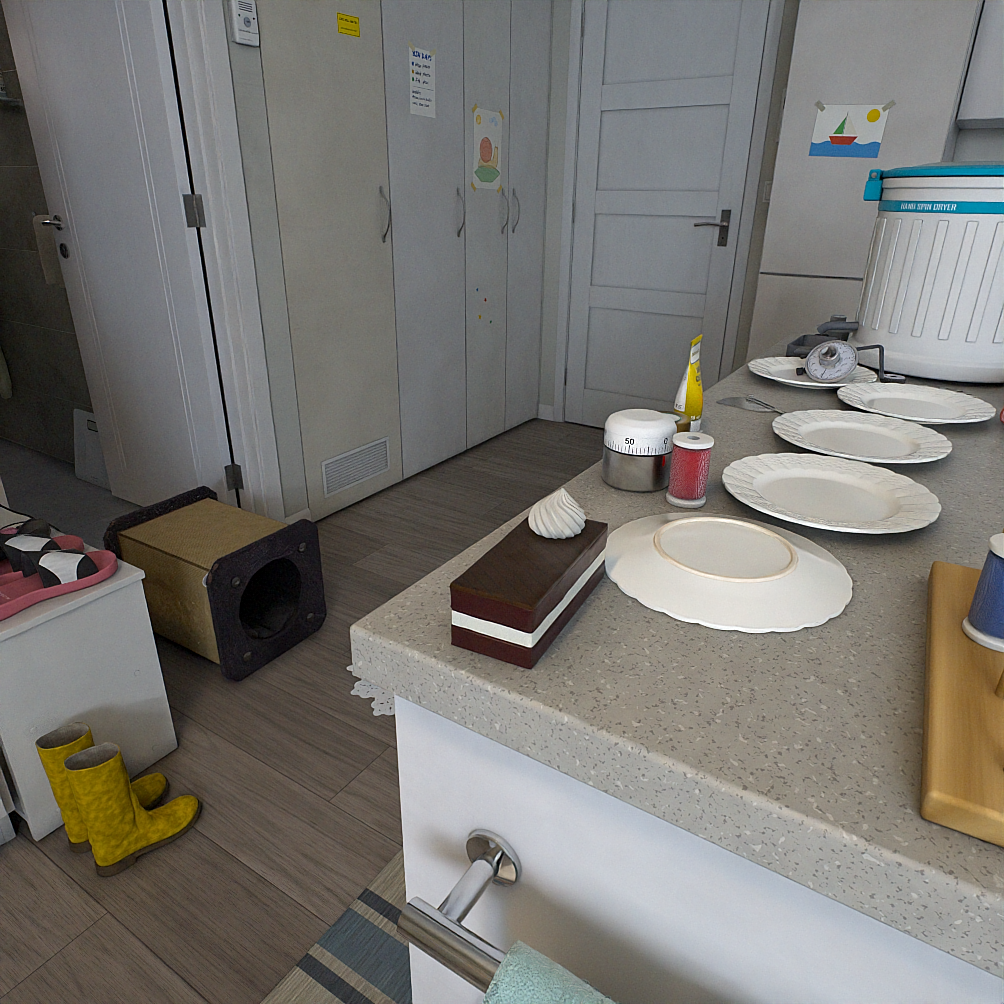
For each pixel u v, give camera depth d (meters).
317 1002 1.098
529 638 0.385
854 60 2.258
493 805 0.444
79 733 1.326
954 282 0.951
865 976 0.334
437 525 2.680
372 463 2.870
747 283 3.148
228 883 1.290
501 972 0.373
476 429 3.461
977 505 0.608
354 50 2.327
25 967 1.147
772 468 0.656
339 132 2.351
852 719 0.358
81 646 1.349
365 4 2.322
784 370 1.047
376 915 1.230
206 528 1.917
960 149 2.591
